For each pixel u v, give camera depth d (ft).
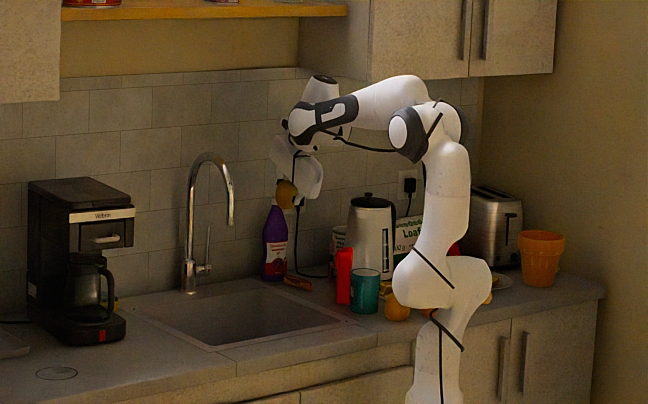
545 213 15.095
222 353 11.615
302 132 12.389
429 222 11.462
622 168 14.257
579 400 14.525
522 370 13.831
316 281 13.884
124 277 12.987
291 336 12.152
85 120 12.470
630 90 14.108
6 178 12.058
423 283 11.424
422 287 11.425
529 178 15.236
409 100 11.693
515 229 14.648
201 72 13.185
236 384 11.676
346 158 14.492
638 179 14.111
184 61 13.080
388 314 12.726
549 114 14.953
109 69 12.581
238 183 13.660
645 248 14.104
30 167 12.191
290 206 13.191
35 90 10.925
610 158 14.366
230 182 12.595
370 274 13.071
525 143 15.244
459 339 11.641
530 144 15.190
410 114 11.416
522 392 13.762
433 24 13.521
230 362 11.410
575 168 14.732
